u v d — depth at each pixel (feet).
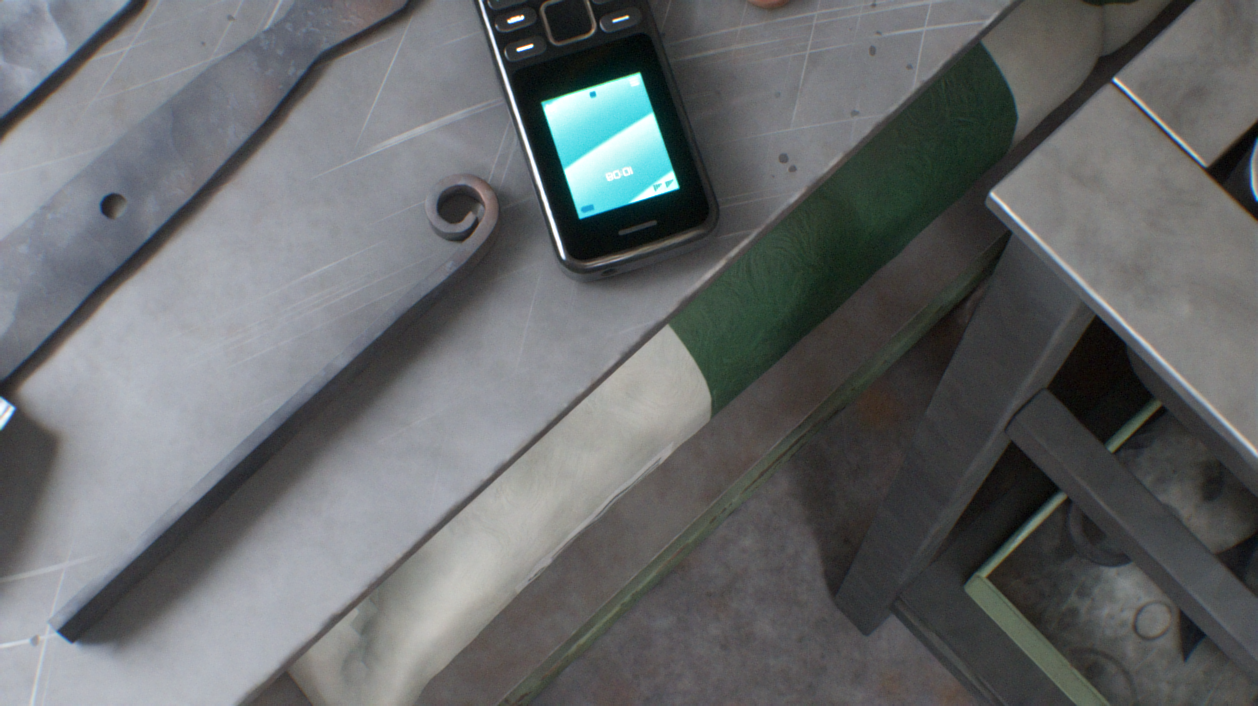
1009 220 2.531
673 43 2.500
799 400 4.886
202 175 2.447
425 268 2.437
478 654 4.753
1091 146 2.538
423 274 2.435
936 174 4.548
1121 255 2.506
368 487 2.378
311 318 2.424
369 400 2.401
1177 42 2.569
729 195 2.456
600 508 4.545
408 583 4.324
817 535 5.359
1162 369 2.486
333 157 2.469
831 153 2.468
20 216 2.454
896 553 4.384
